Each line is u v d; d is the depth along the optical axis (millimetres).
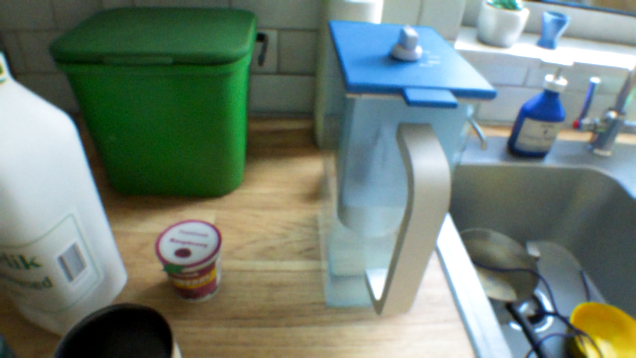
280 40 628
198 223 381
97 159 563
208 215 485
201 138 451
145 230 456
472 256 672
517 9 640
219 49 390
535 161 637
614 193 621
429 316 388
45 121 262
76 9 568
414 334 370
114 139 444
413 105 224
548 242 732
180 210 488
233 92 427
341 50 281
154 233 453
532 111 605
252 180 548
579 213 682
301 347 353
